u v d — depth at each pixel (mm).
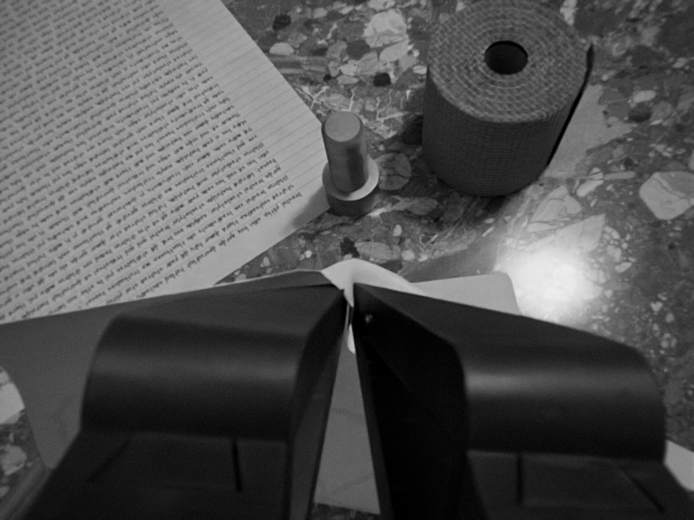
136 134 347
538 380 55
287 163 331
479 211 310
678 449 149
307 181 325
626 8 353
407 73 348
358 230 312
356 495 226
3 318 309
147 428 52
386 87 346
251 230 316
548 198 309
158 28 378
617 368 56
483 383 54
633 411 54
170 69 364
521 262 297
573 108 288
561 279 292
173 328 56
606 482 51
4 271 320
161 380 53
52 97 363
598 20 351
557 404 54
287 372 53
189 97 354
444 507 59
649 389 55
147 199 329
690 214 299
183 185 331
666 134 318
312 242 311
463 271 298
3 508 273
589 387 55
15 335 94
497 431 53
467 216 309
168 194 330
